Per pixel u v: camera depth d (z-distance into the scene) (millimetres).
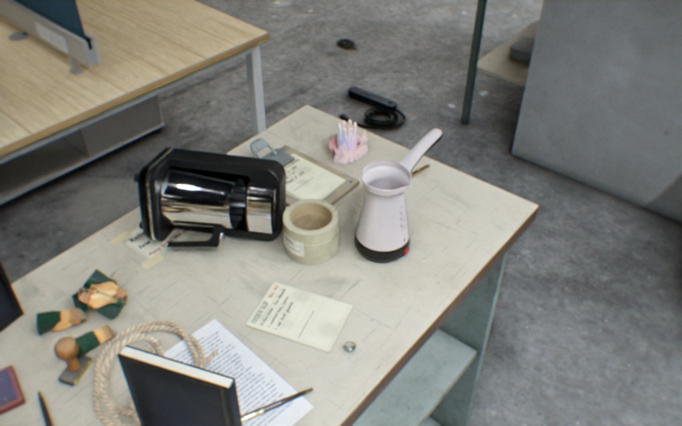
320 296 1119
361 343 1044
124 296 1094
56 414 943
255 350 1033
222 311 1094
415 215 1287
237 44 2197
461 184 1364
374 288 1136
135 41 2211
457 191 1346
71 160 2891
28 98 1919
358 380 990
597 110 2648
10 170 2832
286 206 1307
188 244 1189
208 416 786
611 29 2449
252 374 997
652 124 2533
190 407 787
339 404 958
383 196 1098
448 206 1309
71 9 1856
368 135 1505
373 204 1120
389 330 1065
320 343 1042
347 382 987
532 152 2948
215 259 1190
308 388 979
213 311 1094
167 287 1136
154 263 1180
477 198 1329
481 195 1337
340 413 946
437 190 1349
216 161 1165
